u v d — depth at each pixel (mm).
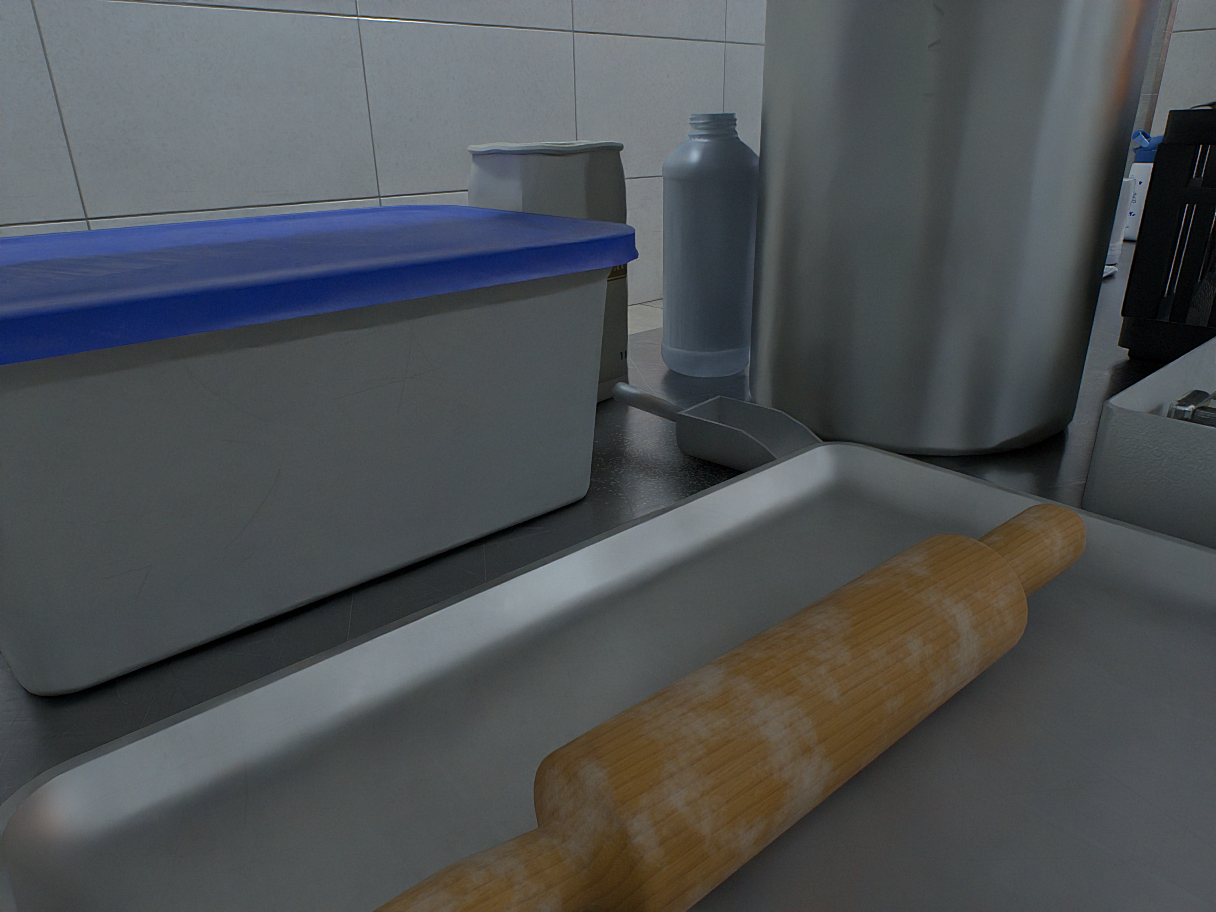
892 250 518
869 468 440
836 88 509
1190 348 730
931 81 477
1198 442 416
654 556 367
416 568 433
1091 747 260
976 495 399
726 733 204
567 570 338
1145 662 300
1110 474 452
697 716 207
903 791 245
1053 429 573
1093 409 647
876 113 497
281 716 265
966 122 479
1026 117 476
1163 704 279
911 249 513
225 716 255
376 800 245
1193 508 426
